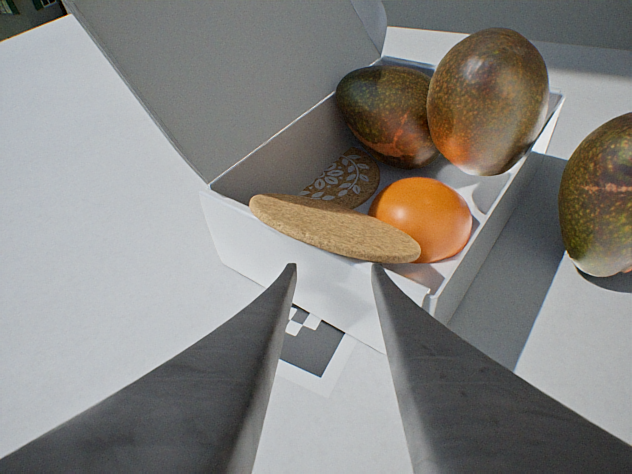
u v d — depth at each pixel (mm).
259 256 247
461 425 66
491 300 252
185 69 250
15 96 530
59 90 531
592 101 404
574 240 245
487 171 277
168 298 274
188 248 306
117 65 216
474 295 256
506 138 243
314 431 207
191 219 329
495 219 239
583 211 236
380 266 156
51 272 301
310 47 311
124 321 264
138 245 313
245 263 265
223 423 67
